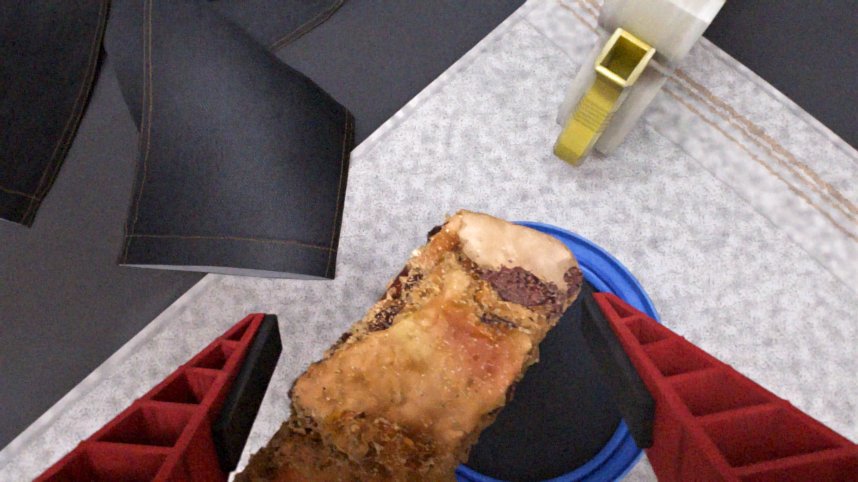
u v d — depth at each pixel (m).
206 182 0.442
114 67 0.459
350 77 0.477
